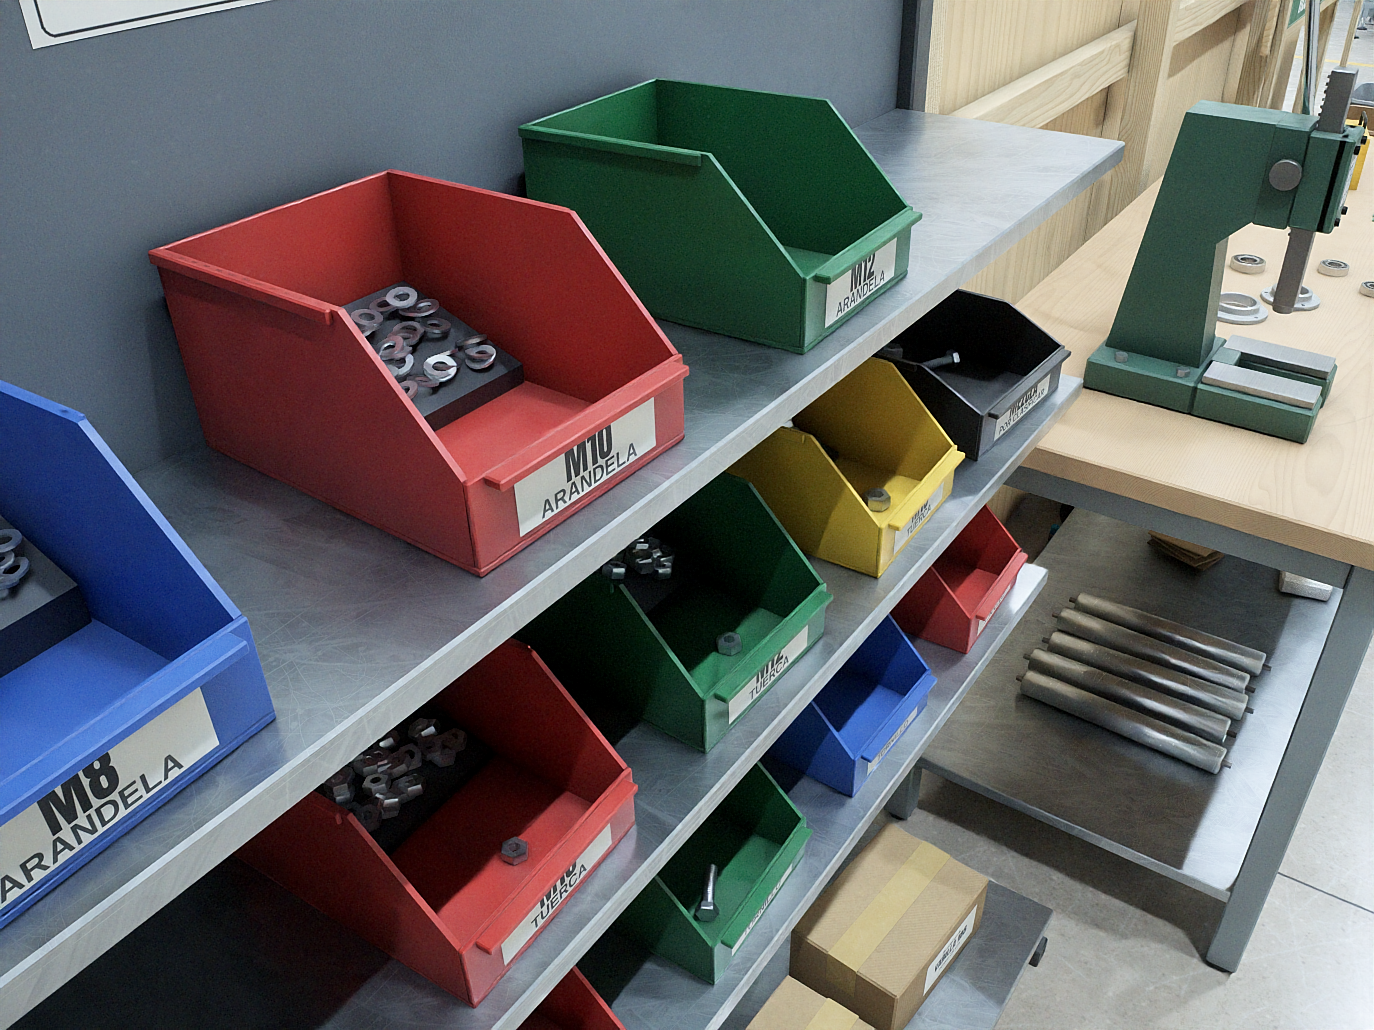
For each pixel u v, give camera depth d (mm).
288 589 560
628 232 802
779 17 1069
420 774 809
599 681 885
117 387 636
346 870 676
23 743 465
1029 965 1875
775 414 717
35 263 576
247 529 606
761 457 1032
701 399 718
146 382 650
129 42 581
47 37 546
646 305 825
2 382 480
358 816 763
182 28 602
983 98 1965
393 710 502
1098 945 1902
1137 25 2441
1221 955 1829
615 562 972
